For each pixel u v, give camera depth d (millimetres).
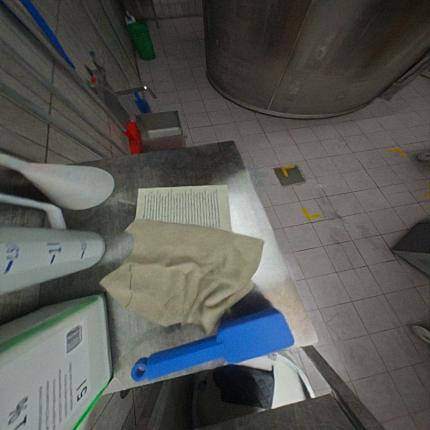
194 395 636
